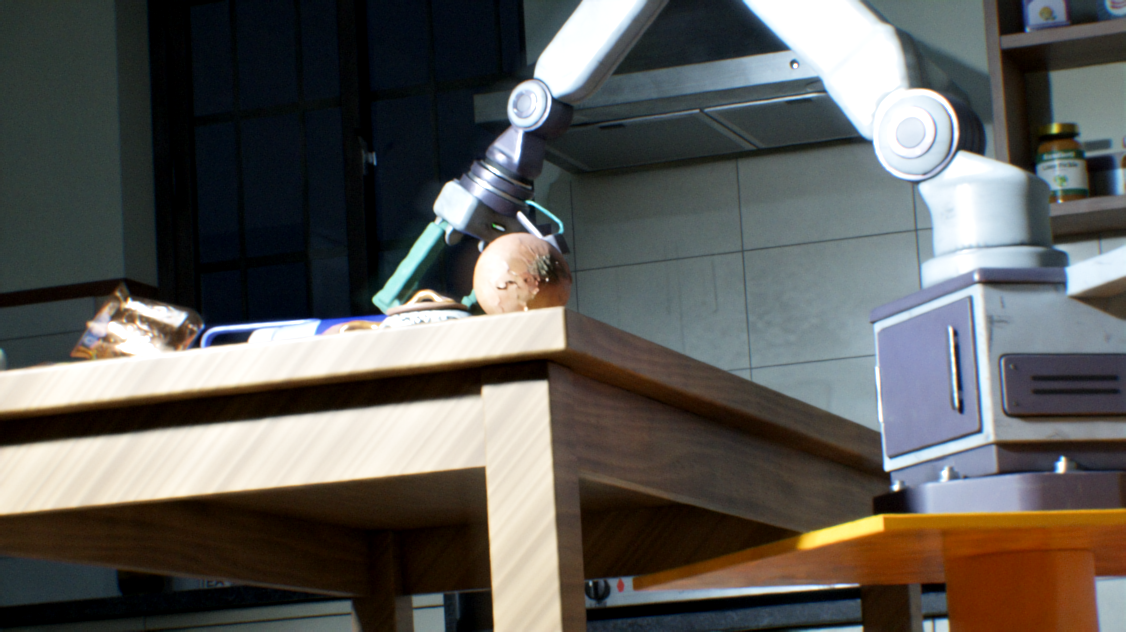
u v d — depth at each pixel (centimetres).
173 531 308.6
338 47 573.5
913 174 264.8
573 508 234.1
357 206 567.3
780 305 522.1
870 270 517.6
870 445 312.8
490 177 286.3
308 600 484.0
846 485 315.2
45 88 576.8
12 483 247.4
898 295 515.4
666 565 345.0
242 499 315.2
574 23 285.5
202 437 242.2
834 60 270.9
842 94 269.9
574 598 232.2
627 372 242.5
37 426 247.2
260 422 240.6
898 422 264.3
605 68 284.8
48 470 246.4
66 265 570.5
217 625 491.3
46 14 578.8
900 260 516.1
